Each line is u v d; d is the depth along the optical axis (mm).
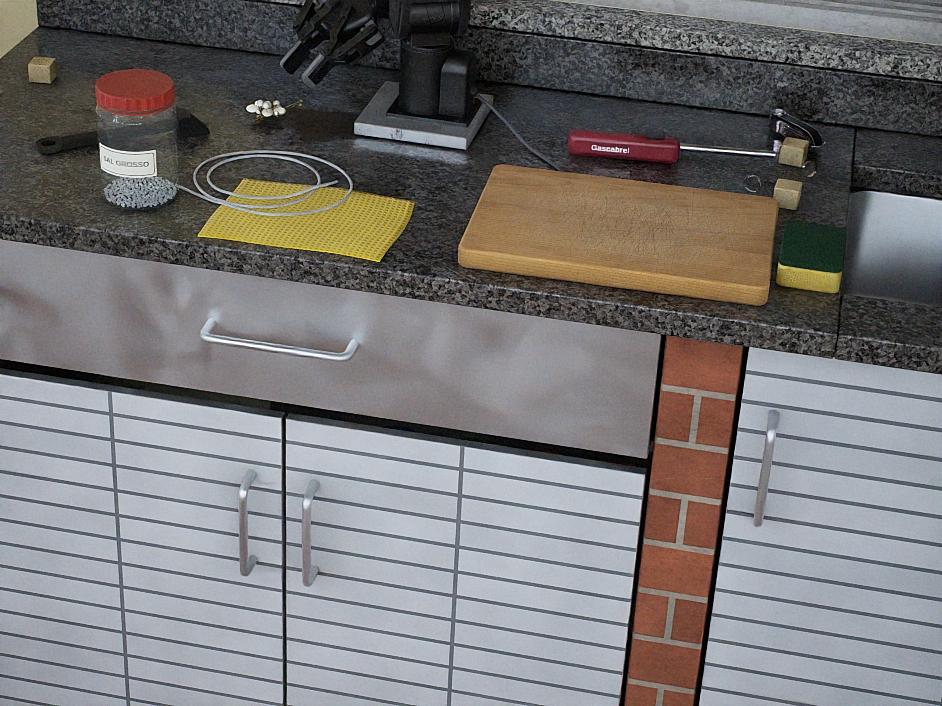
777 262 1975
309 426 2073
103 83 1974
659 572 2070
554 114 2291
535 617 2137
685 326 1879
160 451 2134
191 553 2198
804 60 2263
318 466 2098
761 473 1934
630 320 1889
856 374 1898
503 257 1916
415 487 2083
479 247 1926
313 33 2390
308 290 1987
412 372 2010
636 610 2103
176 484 2153
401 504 2099
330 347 2017
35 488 2200
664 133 2172
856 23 2284
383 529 2121
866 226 2238
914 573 2000
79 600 2272
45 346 2096
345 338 2007
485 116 2262
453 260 1946
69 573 2254
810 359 1901
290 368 2041
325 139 2196
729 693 2131
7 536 2246
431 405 2026
